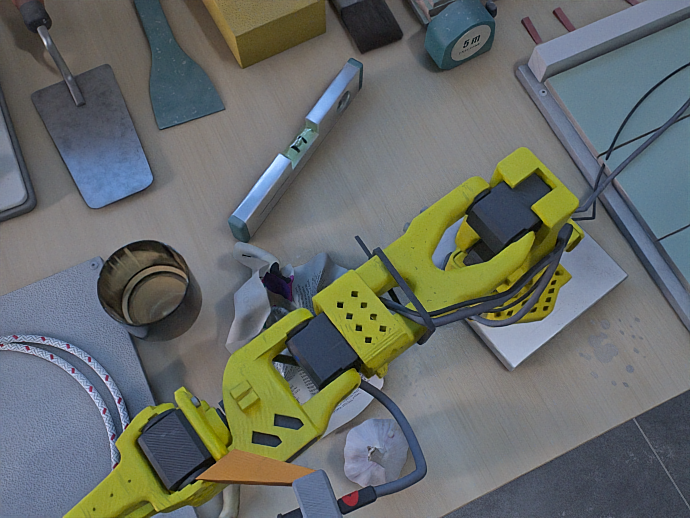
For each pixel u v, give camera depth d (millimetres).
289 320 364
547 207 388
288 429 341
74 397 600
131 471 321
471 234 486
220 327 636
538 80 717
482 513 1329
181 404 331
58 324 623
